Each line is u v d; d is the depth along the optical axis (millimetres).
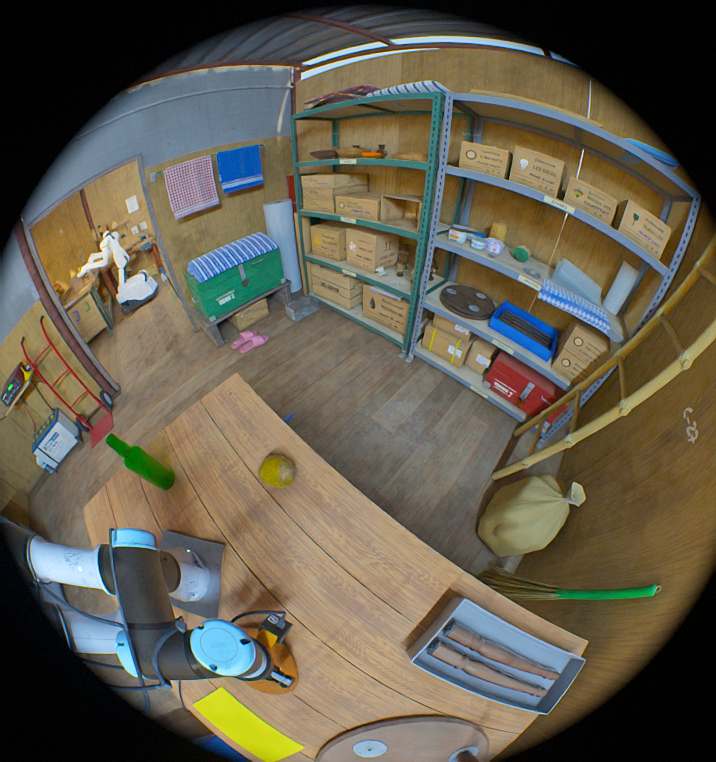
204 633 128
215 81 609
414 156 934
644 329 592
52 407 1030
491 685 229
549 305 1313
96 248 2137
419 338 1996
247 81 780
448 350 1716
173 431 599
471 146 746
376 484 1329
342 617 362
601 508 672
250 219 1894
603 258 863
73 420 1281
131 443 1368
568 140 535
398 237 1667
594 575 459
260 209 1897
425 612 367
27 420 765
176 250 1529
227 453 573
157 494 480
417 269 1389
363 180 1502
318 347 1992
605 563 449
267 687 229
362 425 1560
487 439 1504
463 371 1730
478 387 1641
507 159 699
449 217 1408
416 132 1057
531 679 213
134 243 2746
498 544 955
